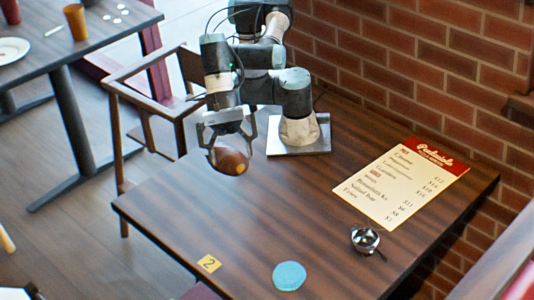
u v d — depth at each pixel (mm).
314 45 2254
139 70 2411
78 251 2649
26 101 3448
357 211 1761
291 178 1874
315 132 1991
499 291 1238
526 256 1305
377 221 1725
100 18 2696
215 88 1551
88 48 2509
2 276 2549
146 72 3254
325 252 1645
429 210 1761
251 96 1915
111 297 2459
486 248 2115
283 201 1797
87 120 3379
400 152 1957
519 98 1743
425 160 1925
